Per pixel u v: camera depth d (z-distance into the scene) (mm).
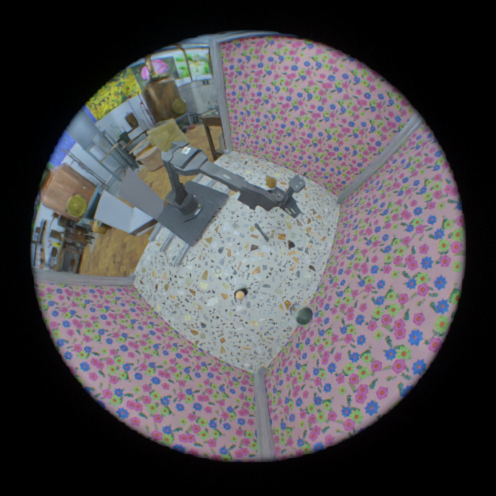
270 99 290
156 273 540
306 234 591
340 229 547
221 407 148
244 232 595
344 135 287
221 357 429
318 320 367
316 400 100
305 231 595
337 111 198
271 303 507
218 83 220
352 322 216
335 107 186
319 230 597
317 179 655
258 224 605
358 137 245
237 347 448
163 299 505
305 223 607
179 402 108
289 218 614
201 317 488
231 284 531
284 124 413
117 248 1311
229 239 586
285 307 500
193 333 463
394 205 190
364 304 211
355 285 286
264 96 281
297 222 608
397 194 173
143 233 1368
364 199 384
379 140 173
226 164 734
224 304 507
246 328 476
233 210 628
